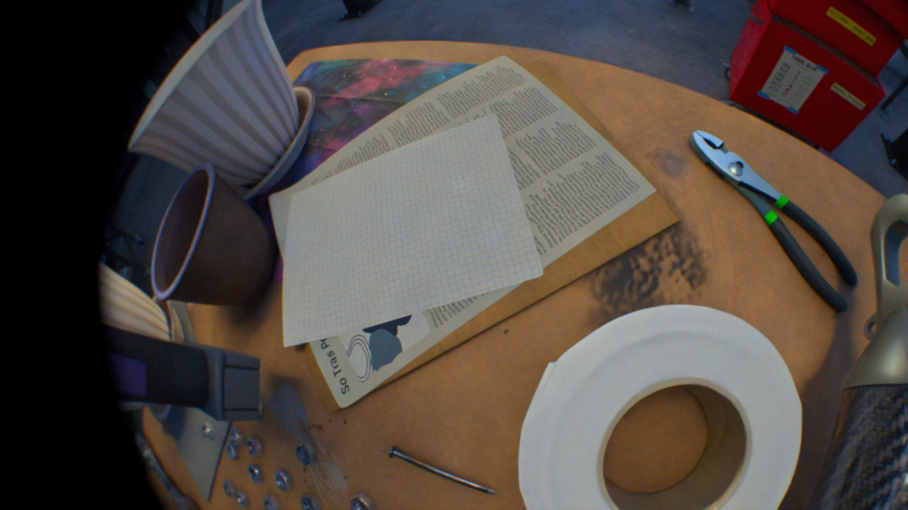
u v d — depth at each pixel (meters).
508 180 0.230
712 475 0.151
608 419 0.140
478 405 0.193
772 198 0.221
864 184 0.237
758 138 0.250
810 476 0.165
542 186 0.230
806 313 0.202
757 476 0.126
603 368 0.146
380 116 0.266
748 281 0.211
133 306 0.121
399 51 0.301
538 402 0.143
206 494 0.148
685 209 0.228
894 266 0.140
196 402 0.096
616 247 0.216
